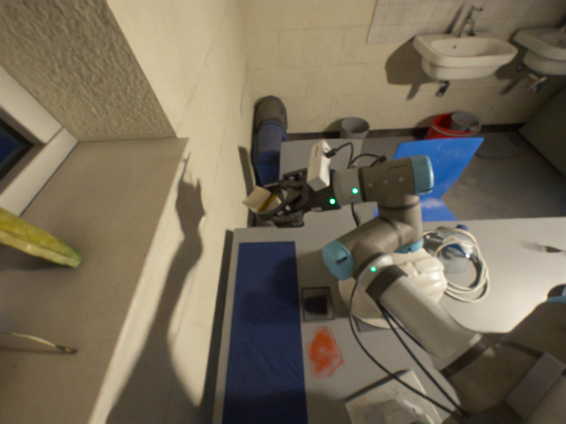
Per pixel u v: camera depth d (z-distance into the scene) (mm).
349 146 910
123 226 311
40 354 224
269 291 624
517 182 1719
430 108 1853
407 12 1309
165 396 357
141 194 345
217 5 763
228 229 808
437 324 230
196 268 501
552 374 178
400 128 2020
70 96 360
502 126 2018
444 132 1736
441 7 1292
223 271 722
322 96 1750
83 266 278
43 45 299
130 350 281
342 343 545
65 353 224
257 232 738
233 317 588
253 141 1660
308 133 2052
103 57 313
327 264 346
